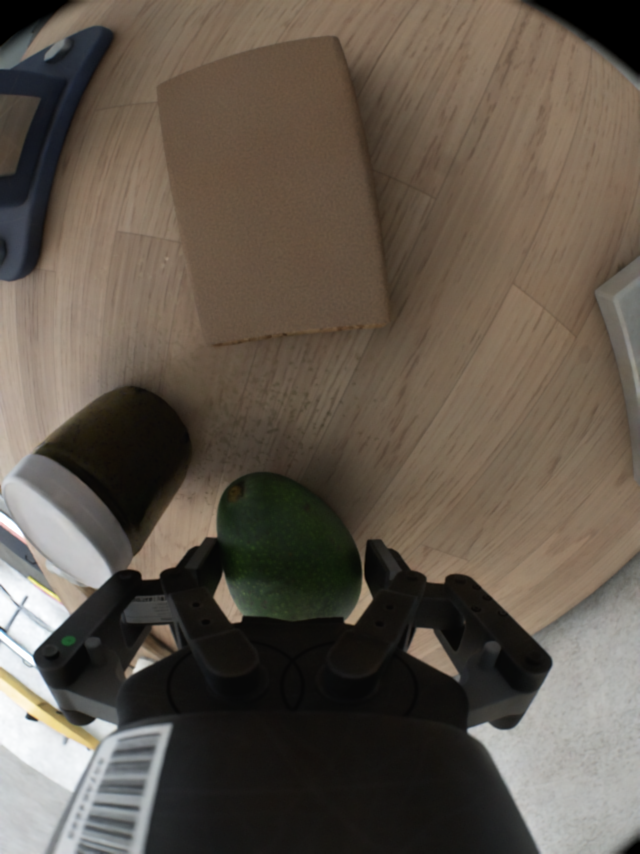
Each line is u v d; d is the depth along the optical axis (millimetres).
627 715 89
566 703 161
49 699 2478
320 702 55
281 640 76
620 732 83
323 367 130
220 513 132
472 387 123
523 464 138
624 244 63
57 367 150
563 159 53
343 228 74
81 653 59
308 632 80
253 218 76
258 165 65
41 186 78
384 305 86
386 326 116
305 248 80
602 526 151
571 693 163
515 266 90
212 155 64
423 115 62
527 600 206
